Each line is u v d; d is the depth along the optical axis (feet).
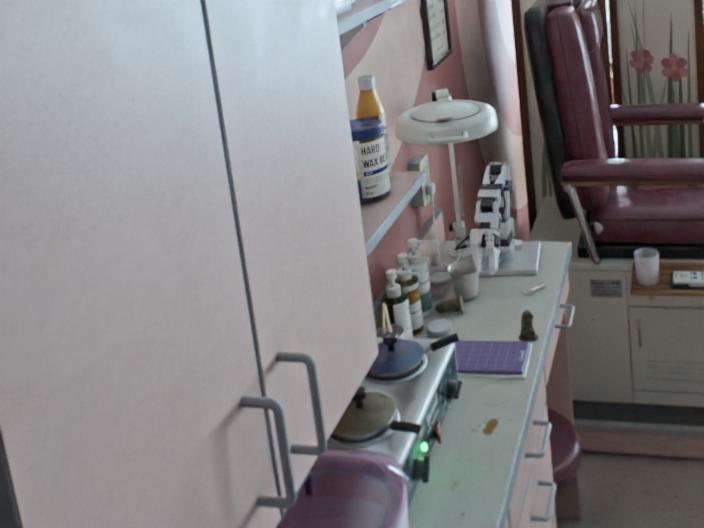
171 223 2.199
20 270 1.694
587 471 8.914
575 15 8.936
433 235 7.621
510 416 5.293
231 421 2.442
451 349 5.459
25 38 1.733
